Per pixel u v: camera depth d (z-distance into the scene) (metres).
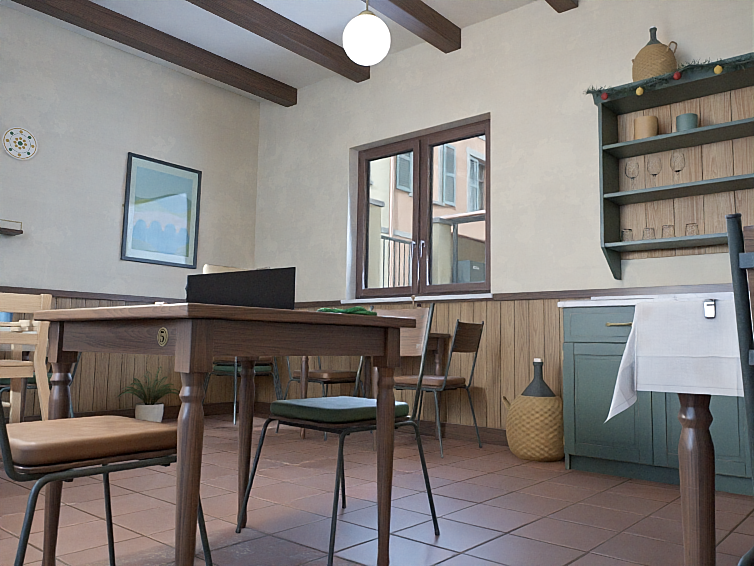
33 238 4.628
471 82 4.680
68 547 2.035
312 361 5.509
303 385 4.392
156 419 4.821
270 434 4.580
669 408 3.129
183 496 1.351
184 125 5.650
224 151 5.967
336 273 5.415
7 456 1.231
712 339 1.025
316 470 3.321
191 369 1.365
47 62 4.771
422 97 4.971
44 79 4.748
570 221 4.077
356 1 4.429
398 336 1.914
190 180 5.653
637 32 3.903
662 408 3.142
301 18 4.674
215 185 5.869
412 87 5.047
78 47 4.958
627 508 2.647
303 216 5.755
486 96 4.583
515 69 4.445
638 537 2.244
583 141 4.068
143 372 5.226
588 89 3.685
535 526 2.361
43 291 4.642
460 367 4.523
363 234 5.381
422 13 4.398
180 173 5.579
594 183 3.995
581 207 4.037
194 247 5.638
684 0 3.737
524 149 4.342
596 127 4.020
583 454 3.379
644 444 3.182
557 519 2.465
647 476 3.208
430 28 4.470
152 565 1.886
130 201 5.206
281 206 5.970
